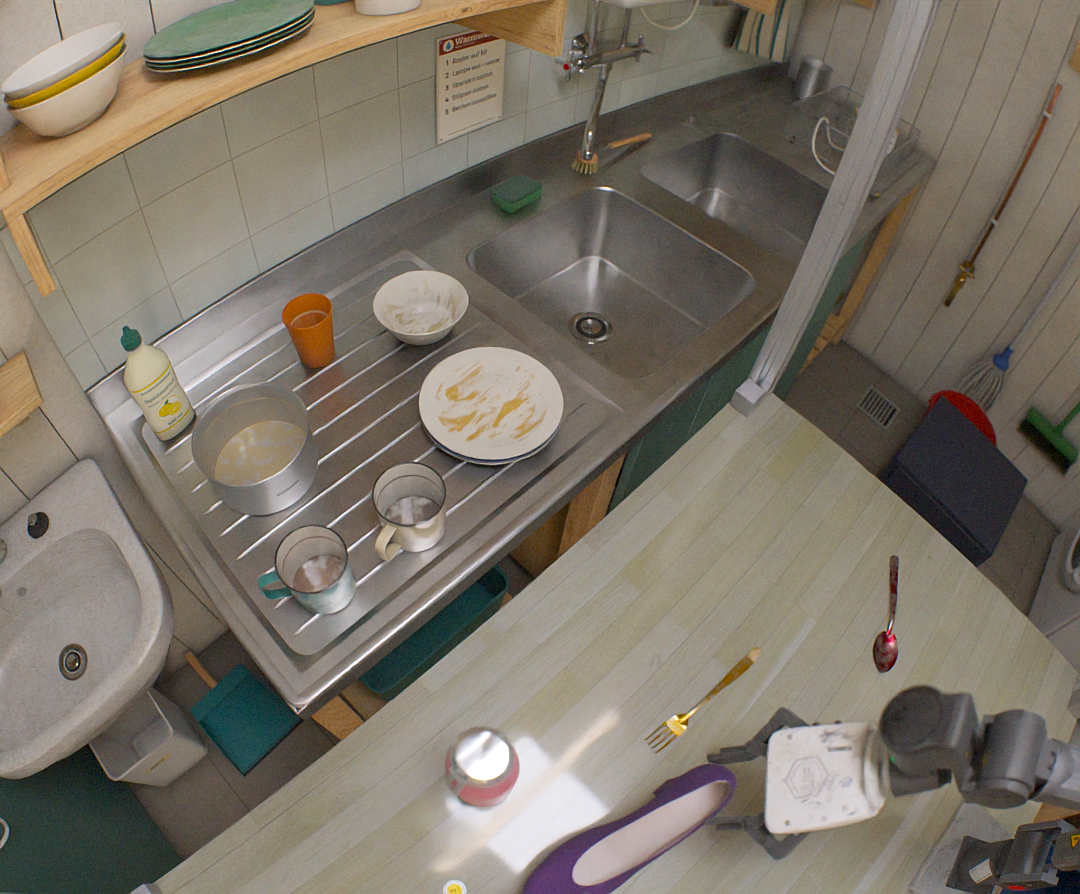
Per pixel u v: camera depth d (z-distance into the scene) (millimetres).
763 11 1097
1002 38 1166
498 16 817
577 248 1394
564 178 1303
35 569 830
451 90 1005
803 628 819
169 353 942
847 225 713
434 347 1024
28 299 680
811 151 1480
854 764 463
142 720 1401
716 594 843
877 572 870
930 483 1427
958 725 370
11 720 767
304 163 908
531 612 816
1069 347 1595
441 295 1043
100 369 852
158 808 1322
